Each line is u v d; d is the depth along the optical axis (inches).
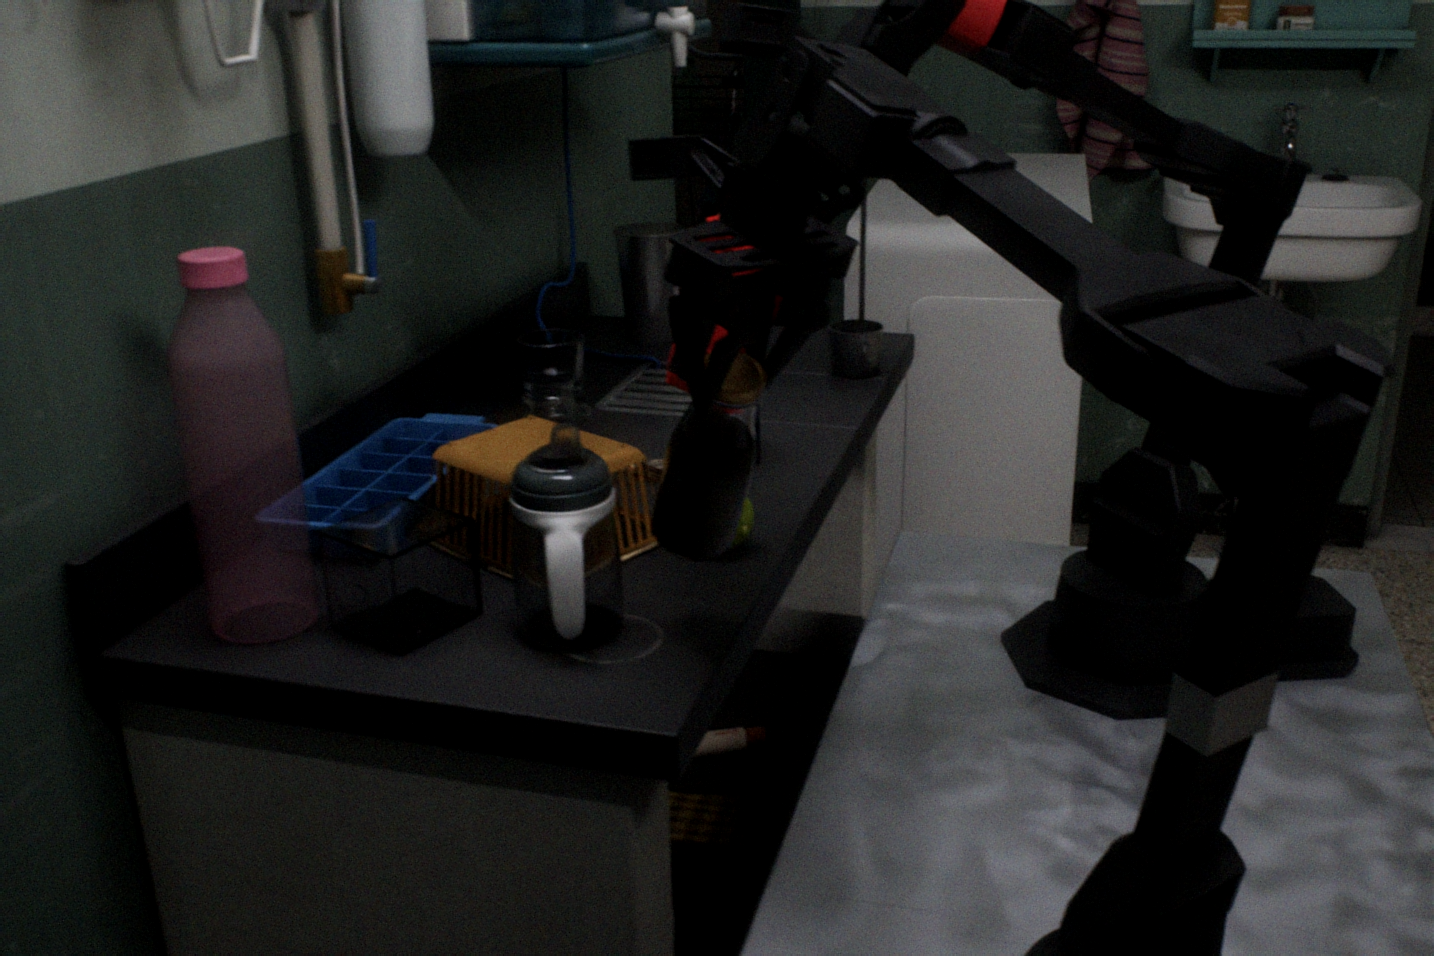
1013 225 26.24
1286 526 22.78
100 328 38.73
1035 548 57.70
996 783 41.91
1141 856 26.56
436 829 38.23
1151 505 125.80
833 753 43.61
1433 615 110.04
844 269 35.35
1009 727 44.83
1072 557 49.17
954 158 27.76
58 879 38.96
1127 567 46.92
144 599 40.04
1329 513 23.36
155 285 40.78
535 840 37.38
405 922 39.80
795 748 62.87
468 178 59.41
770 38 36.66
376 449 51.17
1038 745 43.82
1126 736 44.21
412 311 55.68
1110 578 47.53
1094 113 41.46
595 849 36.91
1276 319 23.99
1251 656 24.31
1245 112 112.63
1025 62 37.62
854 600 69.17
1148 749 43.49
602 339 67.38
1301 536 23.22
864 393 58.76
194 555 42.08
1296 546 23.29
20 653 36.86
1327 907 36.36
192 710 39.21
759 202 32.66
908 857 38.65
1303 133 111.98
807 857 38.74
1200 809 26.16
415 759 37.55
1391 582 115.66
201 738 39.49
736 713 65.79
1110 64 109.24
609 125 74.73
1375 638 49.93
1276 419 21.92
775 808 58.60
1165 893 26.56
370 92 46.94
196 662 37.87
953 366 86.35
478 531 45.87
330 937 40.87
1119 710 45.00
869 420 56.86
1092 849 38.83
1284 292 107.83
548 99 66.74
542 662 37.51
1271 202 42.44
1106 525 47.63
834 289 127.44
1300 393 21.21
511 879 38.10
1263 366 21.83
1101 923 26.52
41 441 36.95
